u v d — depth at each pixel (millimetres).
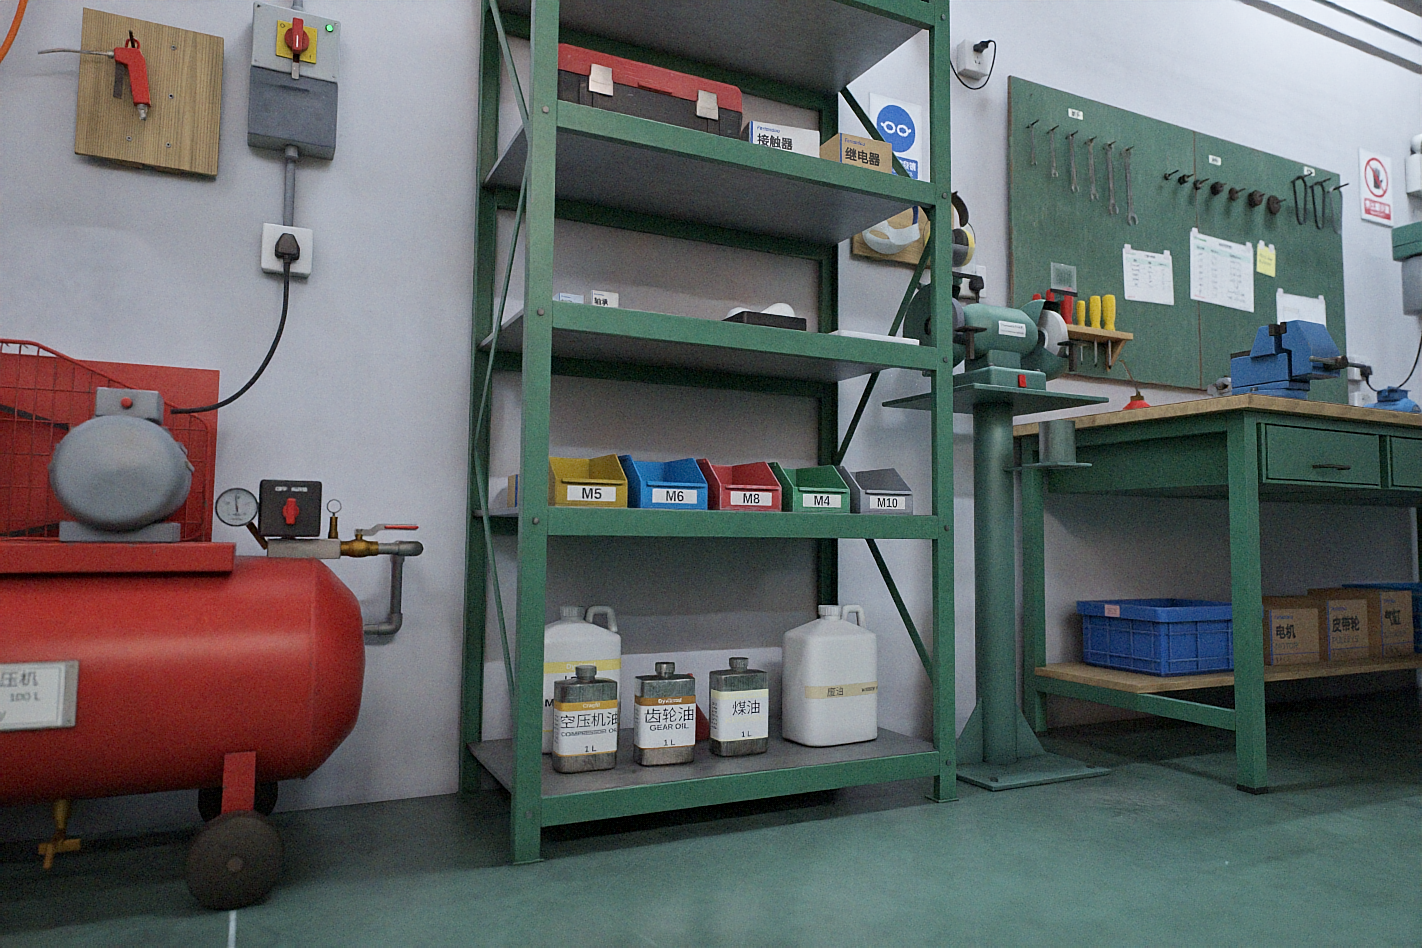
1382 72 3458
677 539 2086
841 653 1864
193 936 1178
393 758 1795
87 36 1614
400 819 1668
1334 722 2661
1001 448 2125
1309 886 1391
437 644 1844
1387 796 1890
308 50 1734
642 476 1839
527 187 1542
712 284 2163
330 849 1507
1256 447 1957
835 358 1765
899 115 2431
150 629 1271
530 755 1465
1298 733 2503
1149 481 2209
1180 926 1242
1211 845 1574
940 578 1844
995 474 2121
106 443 1286
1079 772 2010
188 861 1241
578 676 1653
